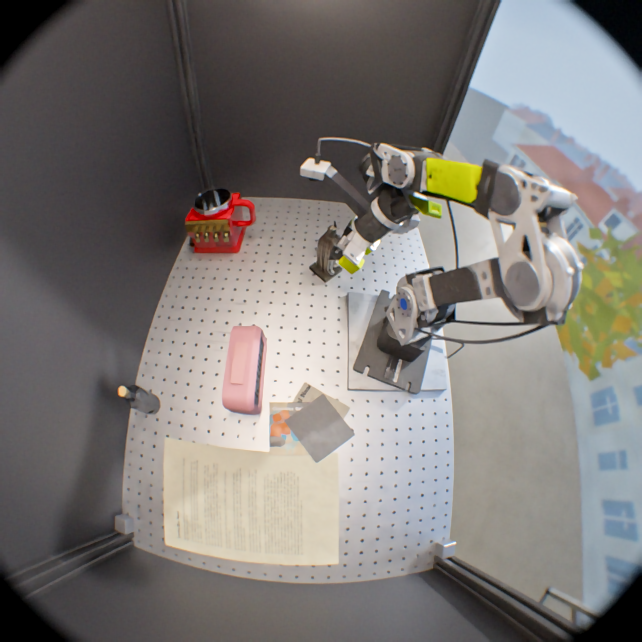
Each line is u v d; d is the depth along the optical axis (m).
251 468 0.352
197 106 0.376
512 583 0.647
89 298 0.258
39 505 0.120
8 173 0.091
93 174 0.208
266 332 0.465
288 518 0.317
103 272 0.283
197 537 0.277
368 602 0.196
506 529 0.840
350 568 0.274
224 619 0.140
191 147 0.459
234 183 0.602
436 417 0.413
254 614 0.160
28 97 0.079
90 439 0.241
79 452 0.211
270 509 0.321
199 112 0.392
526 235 0.141
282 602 0.195
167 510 0.291
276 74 0.338
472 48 0.217
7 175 0.091
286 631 0.136
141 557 0.215
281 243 0.570
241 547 0.280
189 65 0.274
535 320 0.161
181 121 0.376
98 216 0.245
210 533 0.285
